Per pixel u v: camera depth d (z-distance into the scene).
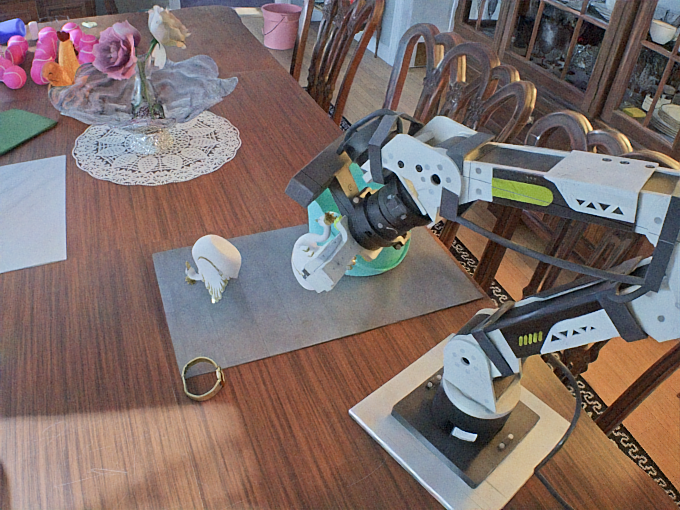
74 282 0.798
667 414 1.613
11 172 1.023
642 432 1.554
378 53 4.069
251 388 0.678
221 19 1.959
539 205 0.413
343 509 0.562
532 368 0.741
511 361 0.516
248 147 1.170
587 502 0.581
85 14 3.574
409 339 0.767
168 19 0.965
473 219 2.399
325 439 0.630
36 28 1.684
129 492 0.552
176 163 1.092
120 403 0.640
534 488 0.594
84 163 1.069
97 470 0.567
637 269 0.427
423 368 0.714
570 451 0.636
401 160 0.490
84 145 1.128
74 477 0.556
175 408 0.644
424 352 0.750
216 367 0.672
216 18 1.967
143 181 1.033
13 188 0.979
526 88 1.022
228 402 0.658
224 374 0.692
